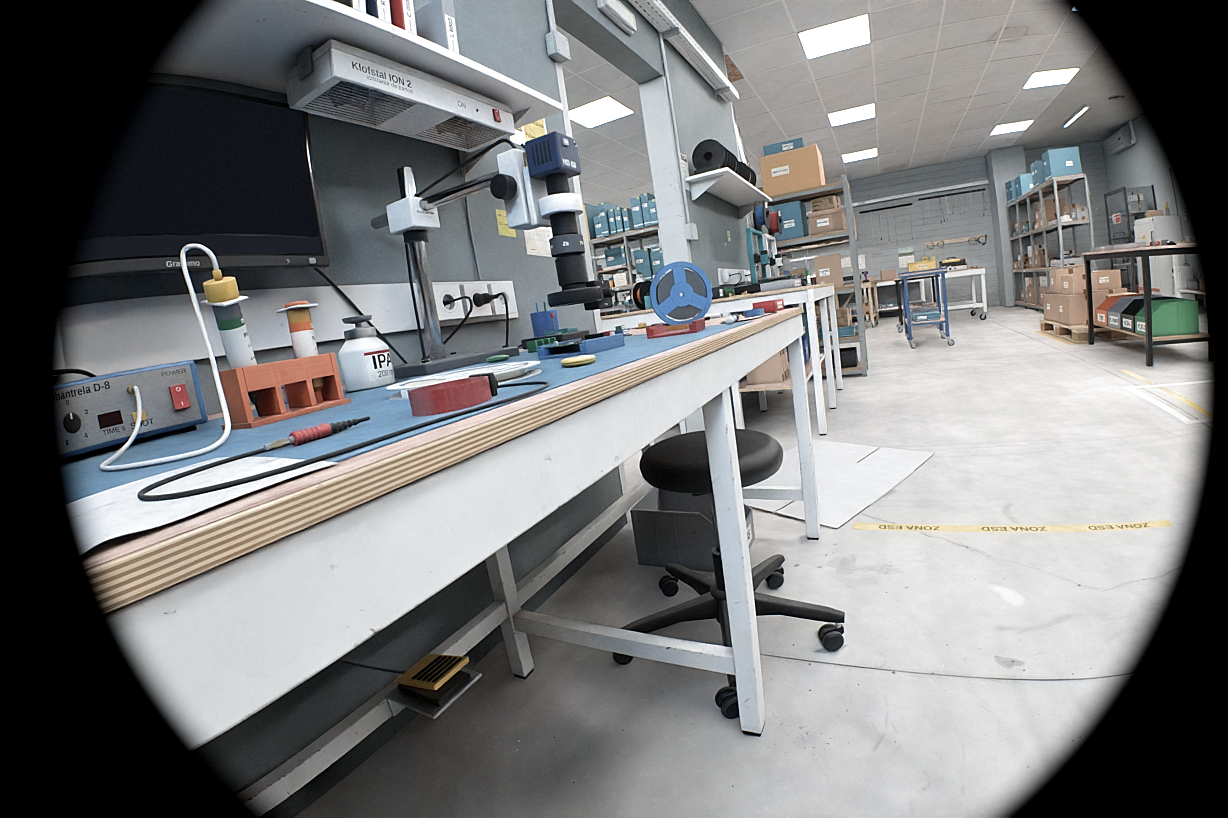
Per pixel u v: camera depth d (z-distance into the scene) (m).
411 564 0.268
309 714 0.852
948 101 5.842
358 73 0.786
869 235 10.304
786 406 3.640
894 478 2.023
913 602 1.223
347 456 0.266
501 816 0.791
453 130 1.100
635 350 0.729
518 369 0.544
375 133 1.088
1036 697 0.830
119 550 0.154
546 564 1.294
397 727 1.018
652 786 0.827
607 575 1.621
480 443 0.316
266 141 0.776
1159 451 1.727
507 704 1.085
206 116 0.684
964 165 9.244
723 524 0.850
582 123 5.358
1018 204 8.464
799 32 3.897
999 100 5.870
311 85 0.776
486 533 0.320
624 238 6.610
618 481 1.966
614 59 2.452
